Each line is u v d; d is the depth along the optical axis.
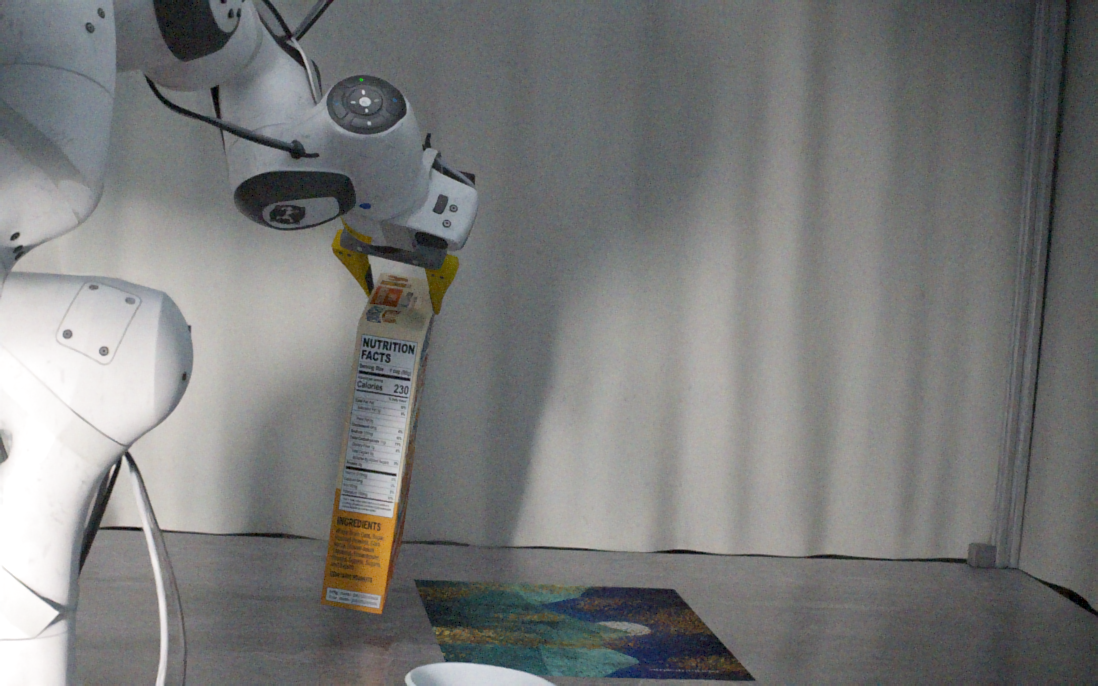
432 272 2.221
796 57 2.760
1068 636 2.446
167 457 2.721
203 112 2.676
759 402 2.811
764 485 2.823
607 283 2.757
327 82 2.686
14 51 1.545
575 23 2.722
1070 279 2.734
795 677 2.195
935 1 2.787
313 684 2.050
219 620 2.274
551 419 2.780
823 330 2.816
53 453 1.484
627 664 2.207
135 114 2.675
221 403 2.716
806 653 2.301
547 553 2.749
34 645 1.505
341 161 2.023
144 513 1.575
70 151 1.535
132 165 2.683
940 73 2.801
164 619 1.558
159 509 2.733
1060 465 2.741
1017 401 2.805
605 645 2.282
